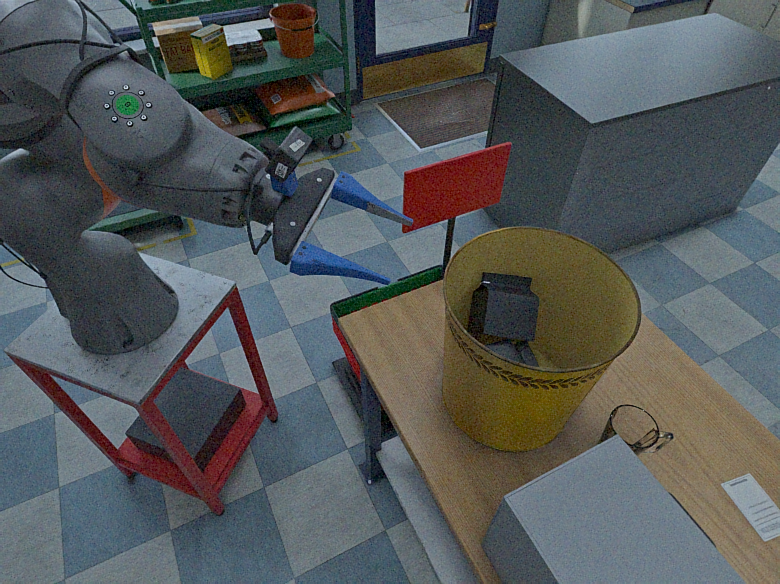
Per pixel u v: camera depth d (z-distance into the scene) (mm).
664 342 1110
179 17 2150
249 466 1715
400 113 3286
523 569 689
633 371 1059
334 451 1753
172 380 1646
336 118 2915
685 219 2512
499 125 2281
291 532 1576
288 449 1756
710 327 2137
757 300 2241
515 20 3481
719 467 923
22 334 1179
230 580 1486
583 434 963
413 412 989
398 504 1636
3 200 860
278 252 544
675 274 2343
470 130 3156
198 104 2898
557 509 656
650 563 615
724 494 890
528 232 895
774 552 829
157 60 2221
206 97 2892
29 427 1802
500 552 750
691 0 3118
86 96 490
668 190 2261
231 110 2765
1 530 1573
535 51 2148
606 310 872
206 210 556
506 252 925
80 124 494
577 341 969
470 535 840
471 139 3097
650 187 2186
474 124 3206
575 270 908
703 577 605
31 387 1910
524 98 2060
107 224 2284
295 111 2798
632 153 1969
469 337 728
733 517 864
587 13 3259
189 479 1391
